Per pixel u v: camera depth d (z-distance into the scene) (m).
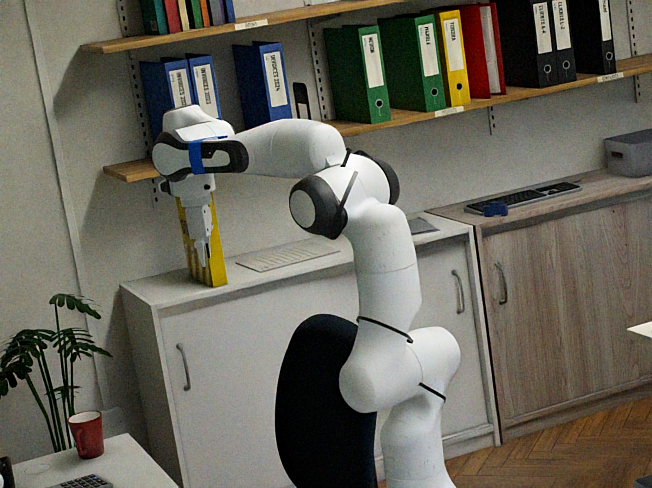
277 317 4.490
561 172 5.283
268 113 4.455
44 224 4.528
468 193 5.136
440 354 2.480
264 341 4.485
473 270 4.744
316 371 3.087
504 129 5.156
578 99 5.264
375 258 2.392
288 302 4.498
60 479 3.151
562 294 4.913
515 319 4.851
